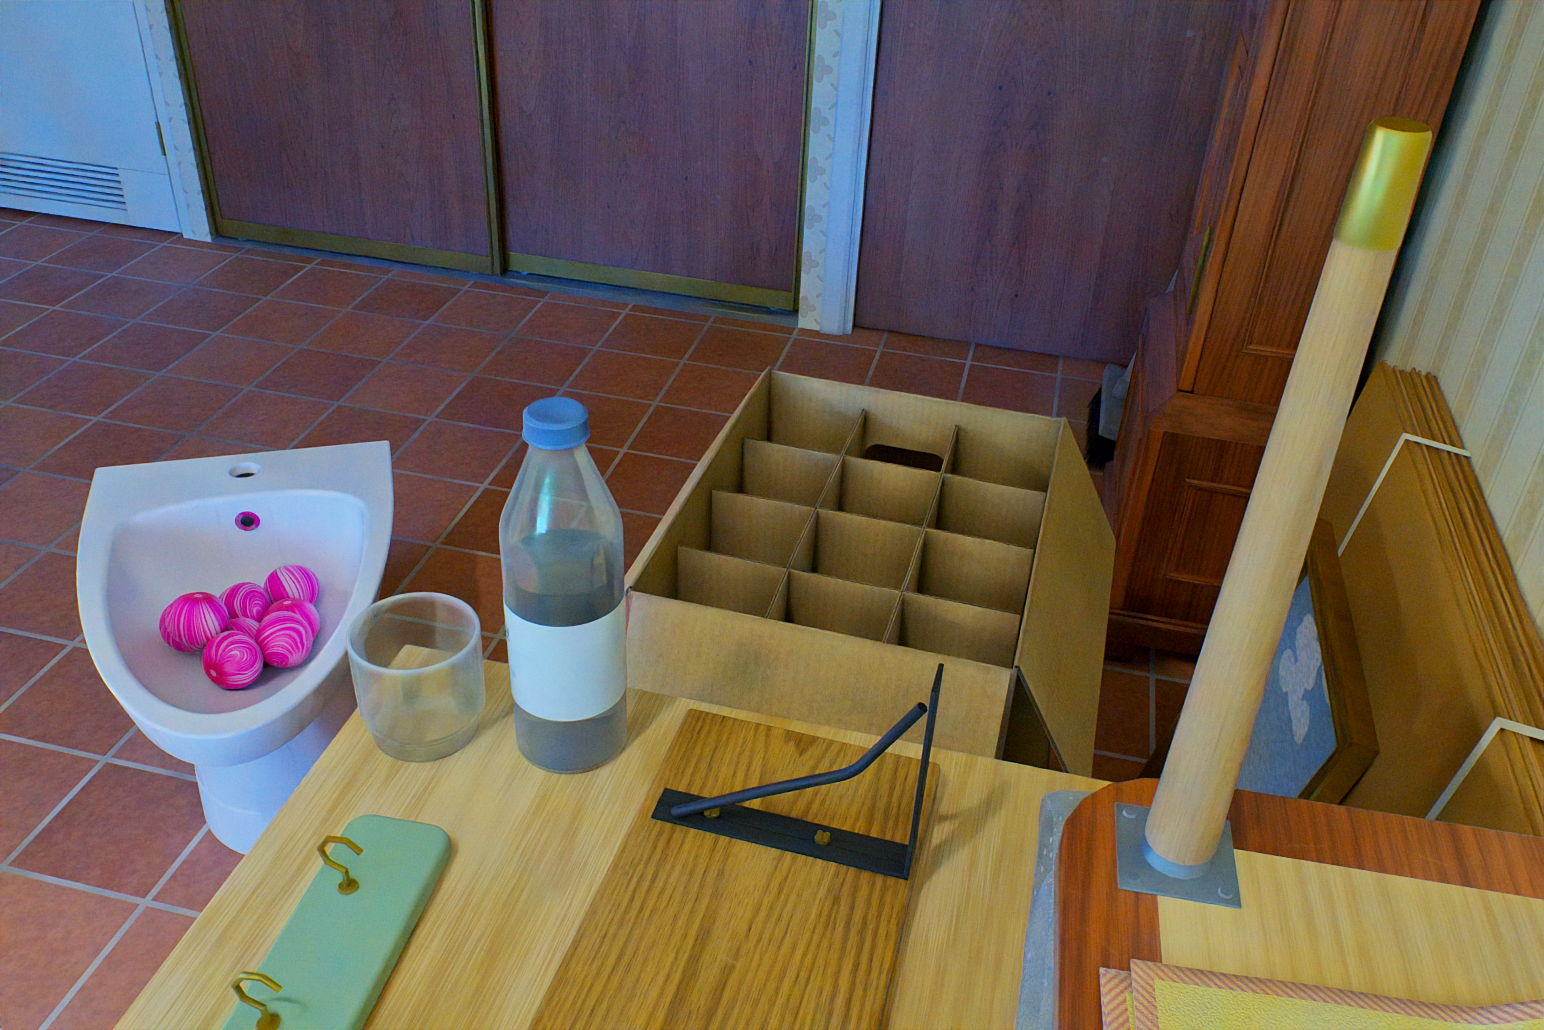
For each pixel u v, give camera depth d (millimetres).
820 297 2991
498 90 2966
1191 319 1822
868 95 2726
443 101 2968
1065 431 1258
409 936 645
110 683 1335
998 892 688
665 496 2418
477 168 3037
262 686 1523
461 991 622
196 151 3177
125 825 1703
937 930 666
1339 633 1356
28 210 3374
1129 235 2784
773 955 626
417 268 3207
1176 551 1940
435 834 683
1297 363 488
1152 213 2749
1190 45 2560
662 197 3013
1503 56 1504
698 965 619
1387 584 1319
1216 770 583
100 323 2890
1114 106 2653
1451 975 583
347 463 1705
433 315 3004
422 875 660
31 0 3053
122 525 1570
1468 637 1114
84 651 1982
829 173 2832
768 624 993
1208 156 1962
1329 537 1511
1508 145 1435
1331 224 1686
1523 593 1188
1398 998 558
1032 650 994
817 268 2955
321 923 633
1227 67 1916
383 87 2983
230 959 631
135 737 1836
